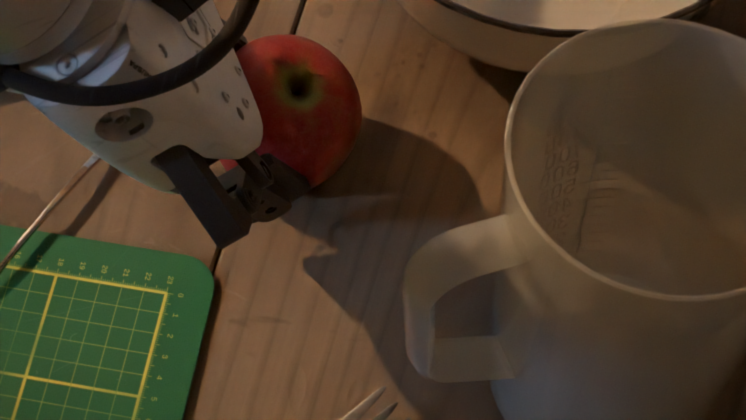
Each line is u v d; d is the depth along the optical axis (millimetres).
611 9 787
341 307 702
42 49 545
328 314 701
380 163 743
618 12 785
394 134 752
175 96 574
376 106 760
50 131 753
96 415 671
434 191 735
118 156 592
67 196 734
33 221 726
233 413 675
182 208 730
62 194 722
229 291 707
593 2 789
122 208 730
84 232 723
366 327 697
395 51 778
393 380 683
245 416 674
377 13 790
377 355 690
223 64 624
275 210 682
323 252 717
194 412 675
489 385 682
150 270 709
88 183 737
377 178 738
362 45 780
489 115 757
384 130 753
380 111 759
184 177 606
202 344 693
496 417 674
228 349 691
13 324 694
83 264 710
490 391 680
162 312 697
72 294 702
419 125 754
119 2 553
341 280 710
